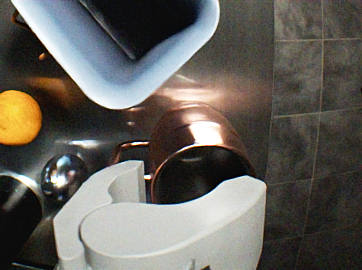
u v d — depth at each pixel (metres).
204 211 0.112
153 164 0.216
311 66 1.113
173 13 0.348
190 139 0.212
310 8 1.143
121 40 0.346
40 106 0.341
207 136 0.213
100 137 0.335
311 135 1.074
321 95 1.095
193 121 0.243
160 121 0.291
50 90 0.344
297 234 1.008
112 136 0.335
